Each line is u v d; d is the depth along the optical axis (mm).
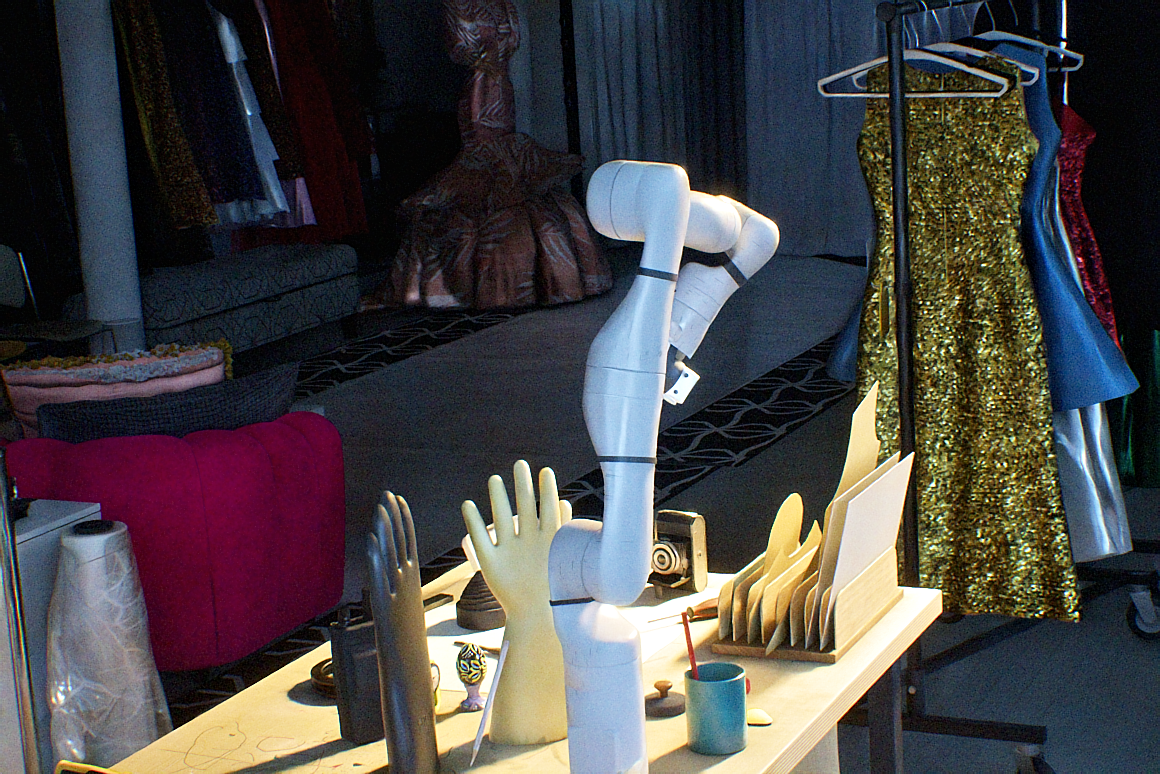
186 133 11836
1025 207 4977
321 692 2957
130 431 5948
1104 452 5250
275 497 5924
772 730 2732
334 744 2775
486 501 7620
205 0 12161
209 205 11714
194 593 5757
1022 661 5633
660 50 14457
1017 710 5282
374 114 14633
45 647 5070
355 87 14402
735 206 2763
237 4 12375
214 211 11741
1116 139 5866
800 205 13179
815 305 11301
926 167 4833
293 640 6160
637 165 2471
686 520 3312
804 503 7345
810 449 8119
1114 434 6130
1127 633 5805
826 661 2973
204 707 5640
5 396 6266
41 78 10817
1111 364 4974
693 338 2743
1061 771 4885
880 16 4406
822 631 2992
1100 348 4973
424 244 11814
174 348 6215
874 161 4884
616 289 12203
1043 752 4651
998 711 5283
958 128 4790
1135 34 5798
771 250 2756
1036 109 4928
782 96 13085
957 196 4817
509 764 2670
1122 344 6082
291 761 2724
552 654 2727
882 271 4923
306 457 6052
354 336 11161
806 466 7860
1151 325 5938
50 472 5805
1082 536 5292
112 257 9323
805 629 2999
